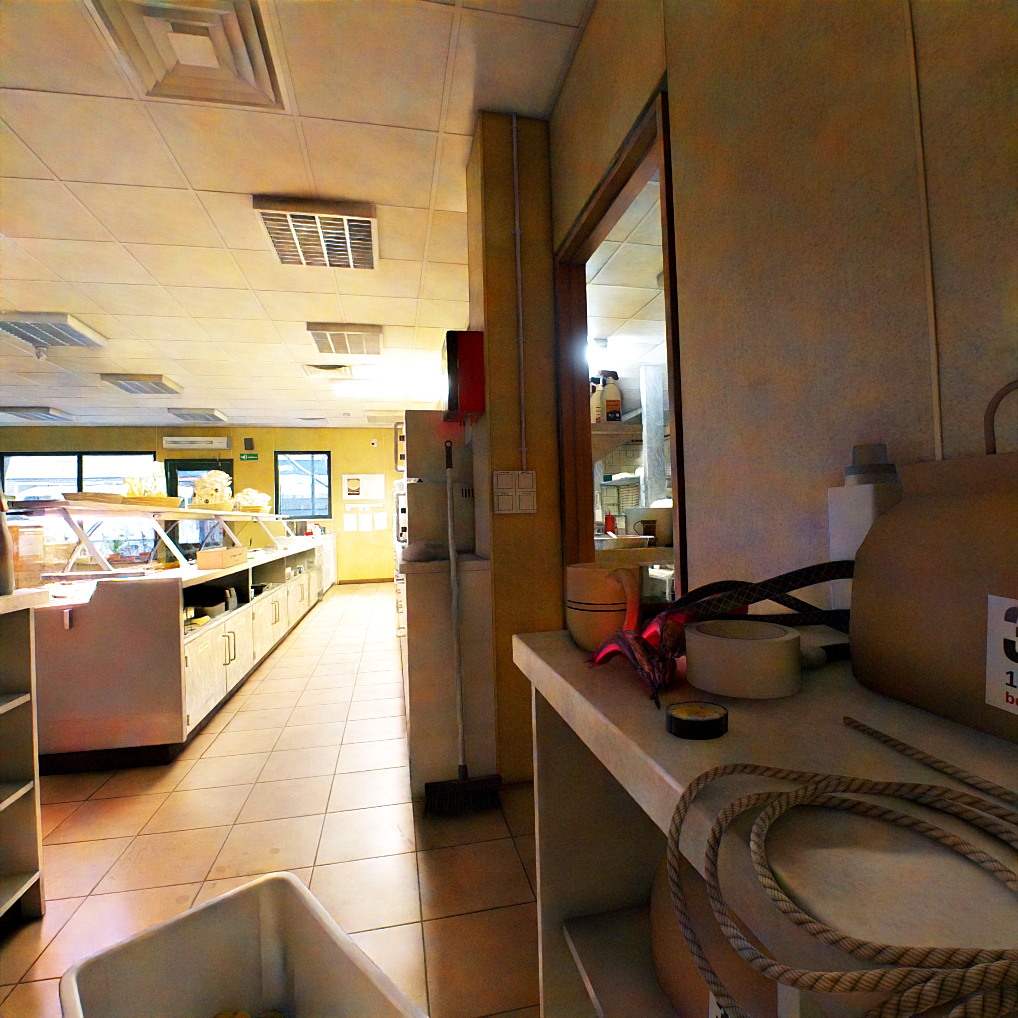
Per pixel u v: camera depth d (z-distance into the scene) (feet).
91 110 6.833
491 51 6.230
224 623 9.943
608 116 5.387
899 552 1.439
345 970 2.956
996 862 0.724
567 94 6.577
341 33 5.915
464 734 6.862
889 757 1.101
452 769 6.817
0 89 6.366
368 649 14.718
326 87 6.677
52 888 5.003
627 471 34.618
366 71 6.457
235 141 7.570
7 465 33.361
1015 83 1.854
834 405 2.730
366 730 8.940
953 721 1.270
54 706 7.376
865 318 2.530
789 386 3.041
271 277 11.897
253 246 10.523
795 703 1.441
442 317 14.623
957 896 0.689
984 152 1.973
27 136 7.216
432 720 6.779
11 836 4.595
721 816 0.881
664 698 1.520
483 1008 3.709
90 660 7.493
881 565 1.481
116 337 15.207
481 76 6.595
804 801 0.928
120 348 16.157
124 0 5.375
